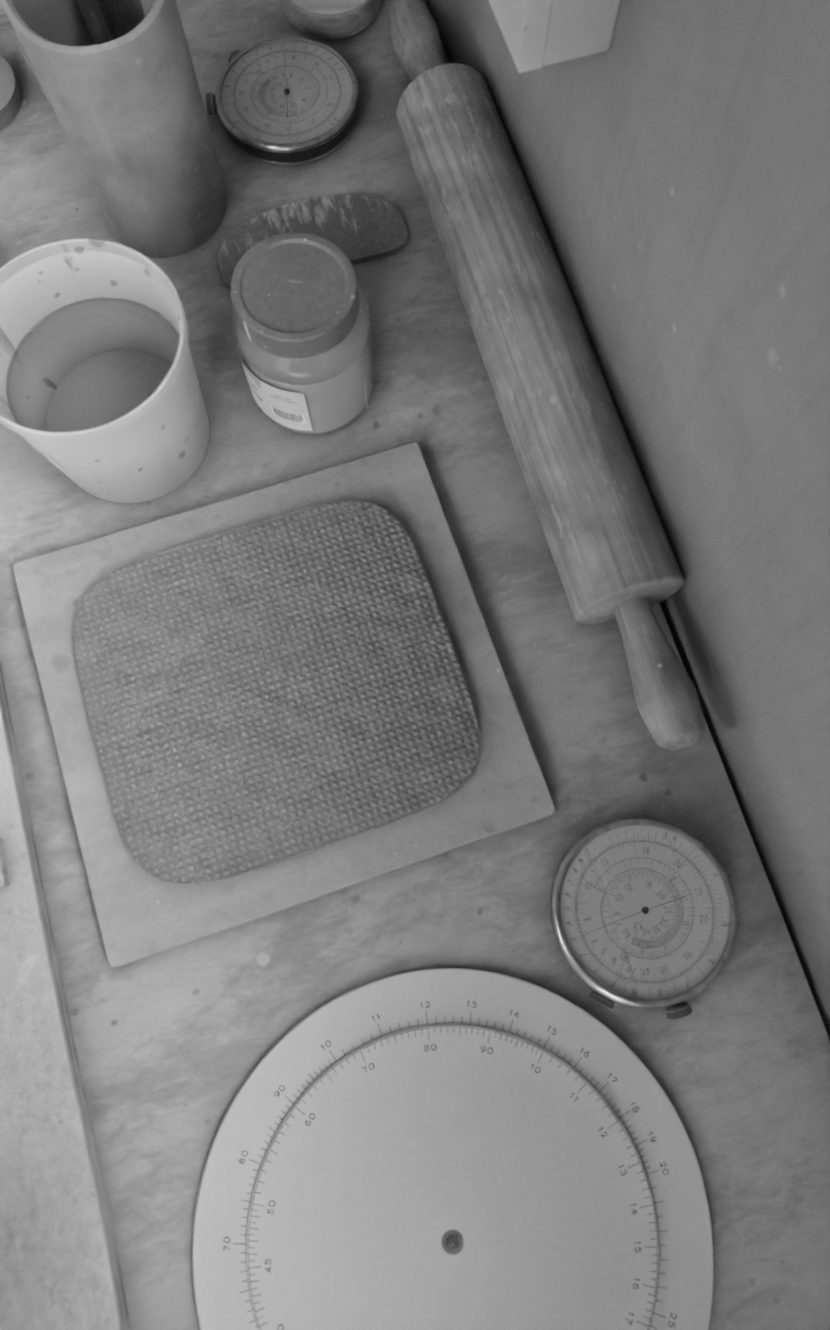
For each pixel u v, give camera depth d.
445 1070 0.394
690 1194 0.383
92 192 0.516
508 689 0.433
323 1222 0.379
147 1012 0.406
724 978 0.409
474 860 0.422
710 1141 0.392
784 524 0.320
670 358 0.371
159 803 0.414
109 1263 0.370
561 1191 0.382
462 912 0.416
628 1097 0.393
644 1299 0.372
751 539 0.347
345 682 0.428
